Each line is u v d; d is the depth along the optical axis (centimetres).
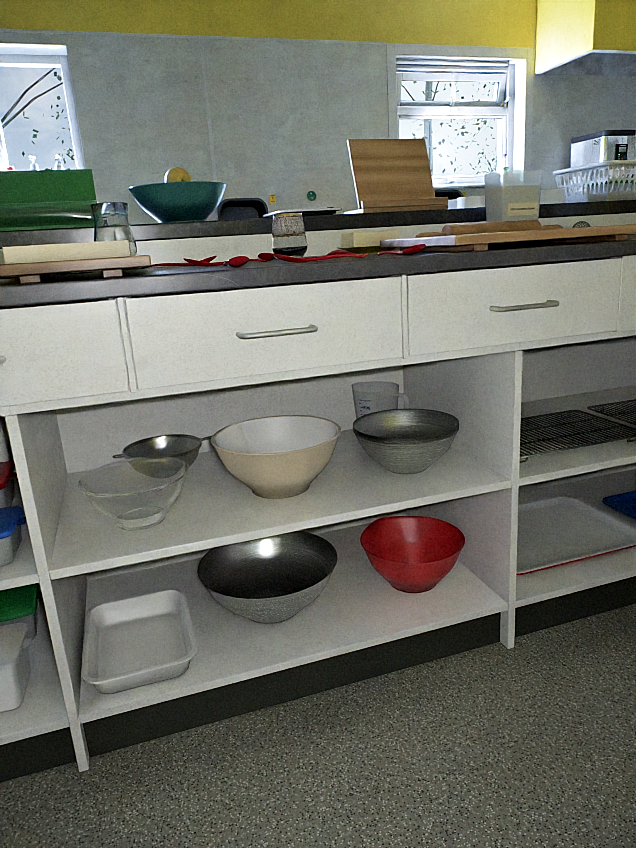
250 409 166.3
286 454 120.8
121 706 117.2
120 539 116.9
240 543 155.5
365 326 111.5
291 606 131.6
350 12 399.4
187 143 387.6
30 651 134.9
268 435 145.7
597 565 154.8
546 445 147.4
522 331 122.2
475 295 117.0
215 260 154.0
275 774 114.3
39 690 122.5
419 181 178.1
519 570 150.0
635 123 484.5
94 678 117.0
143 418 157.9
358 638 132.3
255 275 101.3
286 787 111.4
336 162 419.4
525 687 132.1
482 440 141.9
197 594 153.1
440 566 140.7
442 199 174.0
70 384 98.2
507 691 131.2
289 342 107.8
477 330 118.9
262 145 401.9
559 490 200.4
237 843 101.5
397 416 152.9
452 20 421.0
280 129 402.9
